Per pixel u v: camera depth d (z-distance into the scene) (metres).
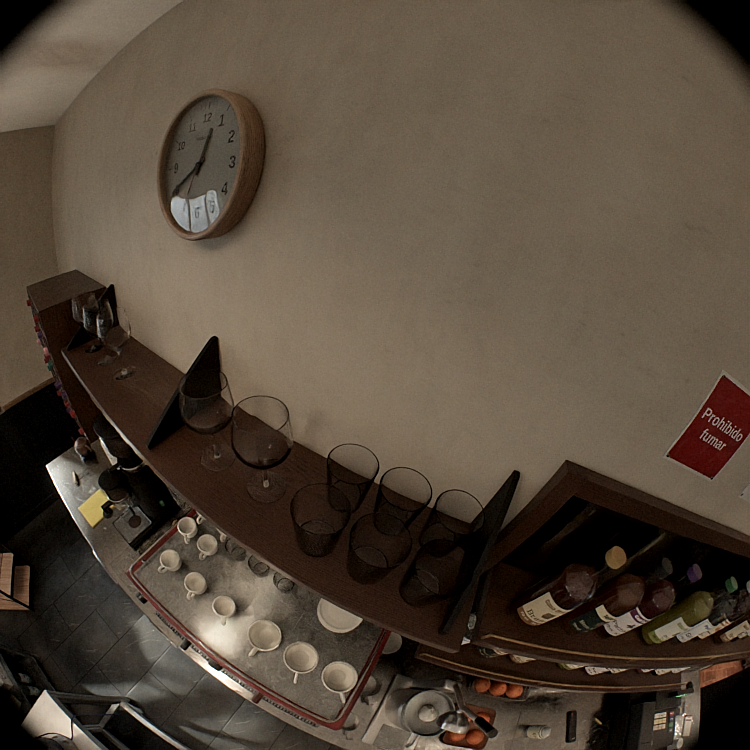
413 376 0.443
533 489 0.438
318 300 0.454
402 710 0.516
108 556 0.834
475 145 0.264
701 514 0.290
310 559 0.419
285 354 0.536
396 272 0.382
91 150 0.554
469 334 0.378
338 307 0.444
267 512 0.475
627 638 0.330
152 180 0.490
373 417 0.513
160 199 0.442
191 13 0.231
